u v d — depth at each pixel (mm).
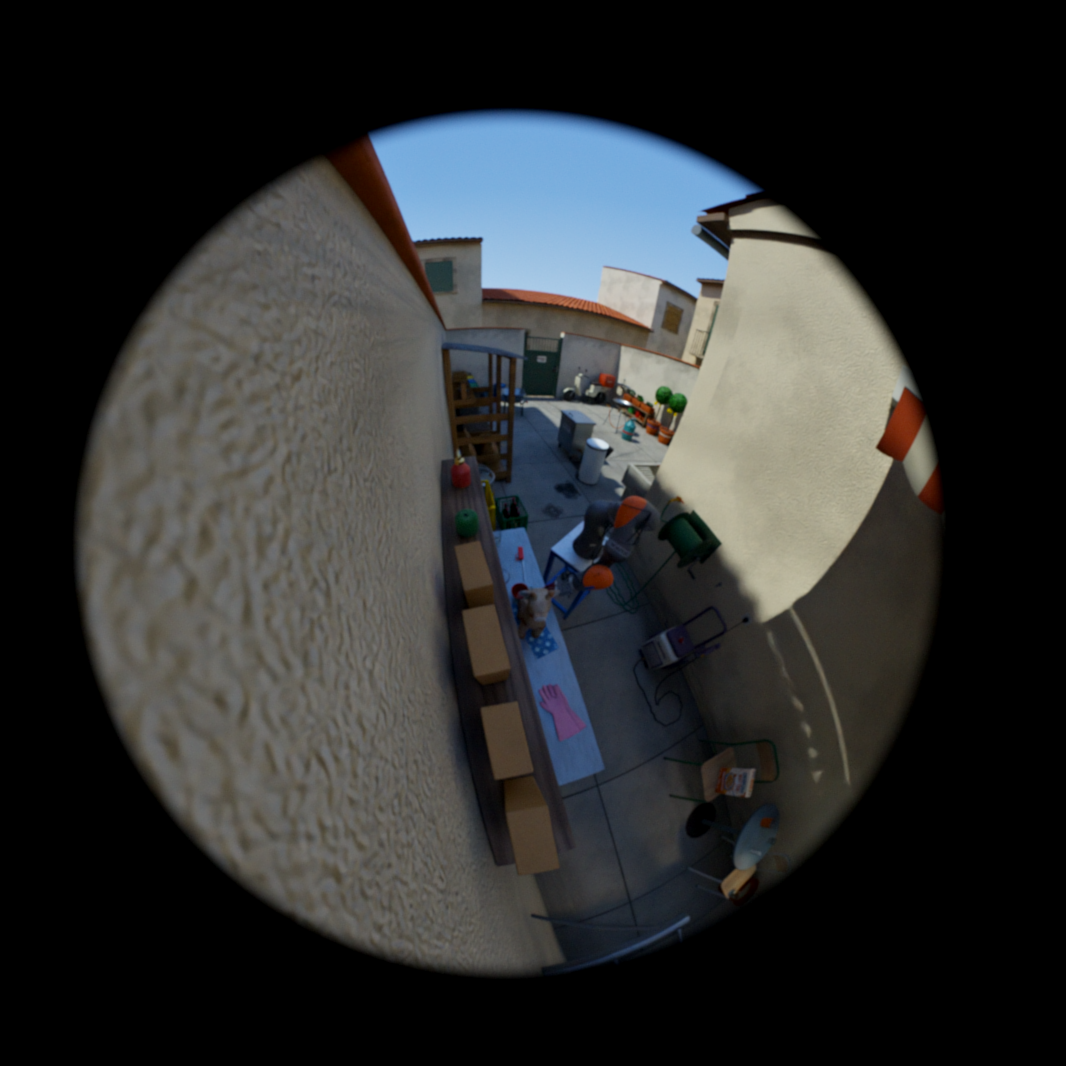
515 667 479
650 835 744
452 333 4819
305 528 100
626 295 7027
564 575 1136
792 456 662
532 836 160
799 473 644
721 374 938
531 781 294
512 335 5185
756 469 930
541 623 1011
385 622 192
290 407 80
